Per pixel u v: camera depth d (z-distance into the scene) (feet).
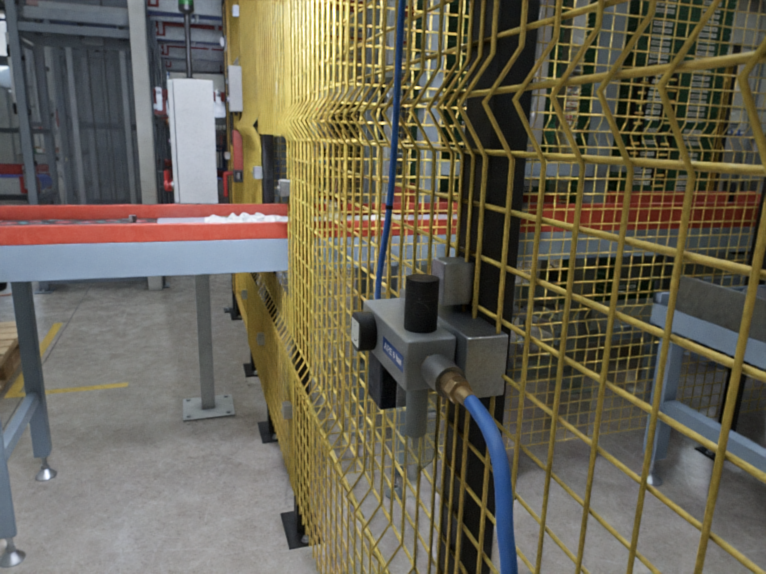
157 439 7.834
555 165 8.648
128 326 12.307
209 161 7.432
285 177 16.071
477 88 1.853
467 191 1.956
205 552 5.754
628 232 6.864
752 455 5.785
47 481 6.831
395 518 6.355
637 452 7.872
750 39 68.119
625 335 10.625
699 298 6.106
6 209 6.108
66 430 7.996
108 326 12.269
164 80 25.147
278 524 6.200
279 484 6.909
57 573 5.425
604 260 10.427
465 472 2.041
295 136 5.043
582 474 7.309
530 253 6.511
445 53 2.033
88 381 9.569
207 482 6.906
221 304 14.086
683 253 1.079
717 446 1.048
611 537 6.153
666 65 1.014
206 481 6.925
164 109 15.020
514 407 9.095
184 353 10.902
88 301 14.003
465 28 8.535
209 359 8.497
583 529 1.401
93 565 5.538
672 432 8.452
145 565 5.558
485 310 1.852
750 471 0.981
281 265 5.657
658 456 7.046
